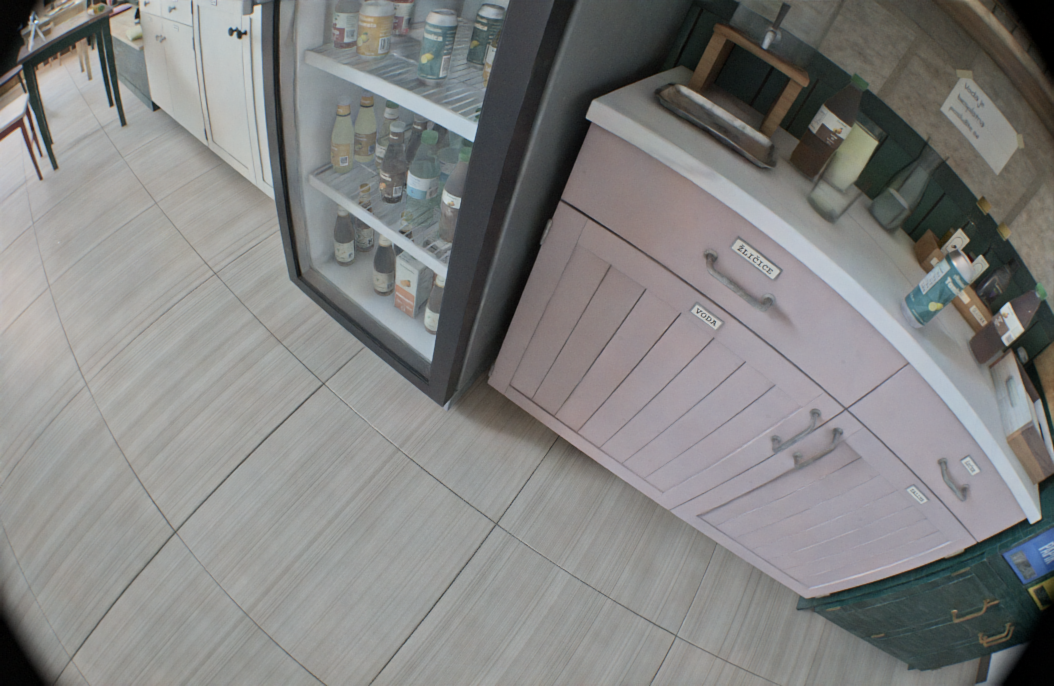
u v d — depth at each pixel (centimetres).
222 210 139.1
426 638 84.6
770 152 61.1
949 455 49.3
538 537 106.1
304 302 127.3
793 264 52.5
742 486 85.8
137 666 53.5
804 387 62.7
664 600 102.4
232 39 92.9
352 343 124.1
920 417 50.6
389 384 120.0
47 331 88.7
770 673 92.0
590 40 48.1
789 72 54.9
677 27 74.1
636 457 101.7
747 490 85.6
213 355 108.4
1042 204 41.9
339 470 102.6
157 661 57.3
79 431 79.6
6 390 70.9
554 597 97.6
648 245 64.8
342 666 74.9
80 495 70.7
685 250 61.6
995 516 45.5
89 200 122.6
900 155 64.5
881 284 49.5
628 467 106.3
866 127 66.4
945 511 54.4
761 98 77.6
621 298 75.1
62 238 108.5
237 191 146.4
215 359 108.0
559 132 61.2
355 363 120.7
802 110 73.6
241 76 101.0
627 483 121.0
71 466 73.3
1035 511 35.8
